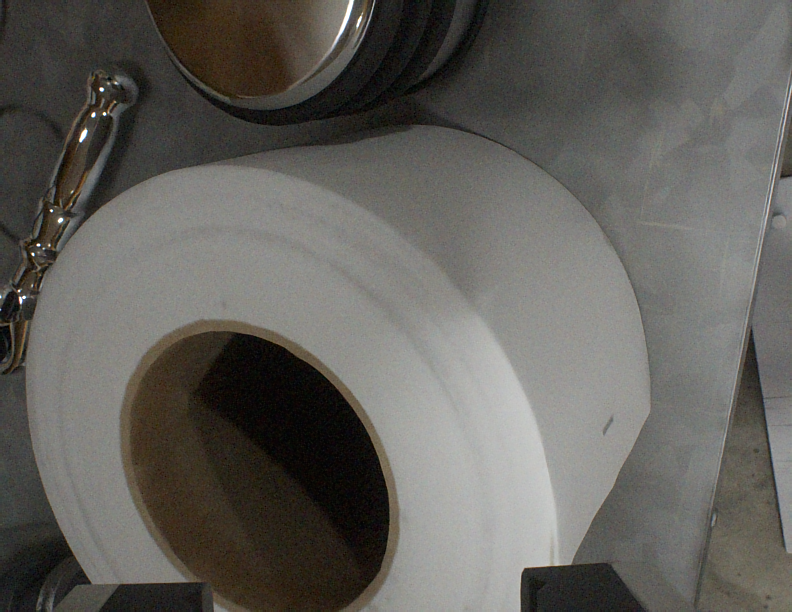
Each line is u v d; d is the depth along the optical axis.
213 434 0.267
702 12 0.244
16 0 0.348
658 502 0.290
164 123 0.333
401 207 0.197
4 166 0.375
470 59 0.276
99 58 0.338
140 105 0.336
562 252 0.237
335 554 0.258
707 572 1.259
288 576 0.248
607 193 0.269
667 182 0.261
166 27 0.223
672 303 0.270
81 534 0.254
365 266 0.189
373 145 0.239
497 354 0.183
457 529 0.197
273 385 0.296
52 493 0.255
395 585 0.209
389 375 0.194
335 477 0.296
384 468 0.201
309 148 0.228
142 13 0.324
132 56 0.331
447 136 0.269
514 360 0.185
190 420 0.258
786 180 1.064
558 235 0.242
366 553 0.254
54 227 0.342
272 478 0.280
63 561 0.387
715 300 0.264
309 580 0.246
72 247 0.225
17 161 0.371
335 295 0.194
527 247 0.222
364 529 0.270
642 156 0.262
